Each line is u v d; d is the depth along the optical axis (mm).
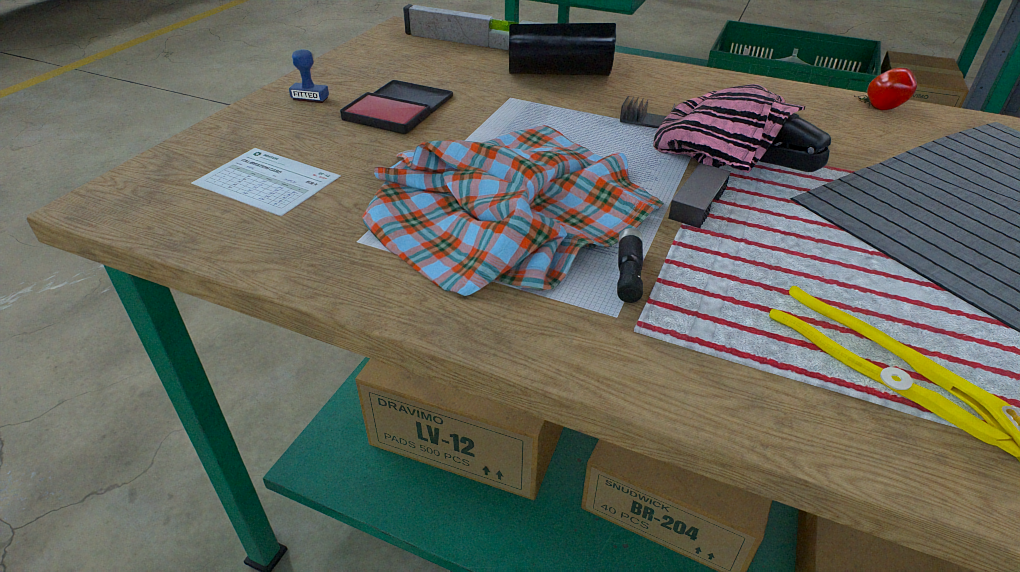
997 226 741
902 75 945
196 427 1007
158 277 700
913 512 466
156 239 711
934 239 720
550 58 1021
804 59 2712
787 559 1145
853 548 1036
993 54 2507
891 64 2431
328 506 1215
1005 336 603
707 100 844
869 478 487
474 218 723
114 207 758
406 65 1106
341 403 1404
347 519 1207
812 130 776
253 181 805
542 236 659
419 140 896
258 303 649
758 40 2740
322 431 1347
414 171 777
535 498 1227
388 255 693
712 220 746
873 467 495
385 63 1111
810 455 503
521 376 562
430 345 590
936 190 800
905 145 902
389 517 1199
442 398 1161
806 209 766
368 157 858
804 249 704
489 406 1148
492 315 622
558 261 672
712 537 1077
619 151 878
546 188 785
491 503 1223
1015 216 758
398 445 1280
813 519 1093
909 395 538
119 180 805
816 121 957
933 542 470
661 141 846
